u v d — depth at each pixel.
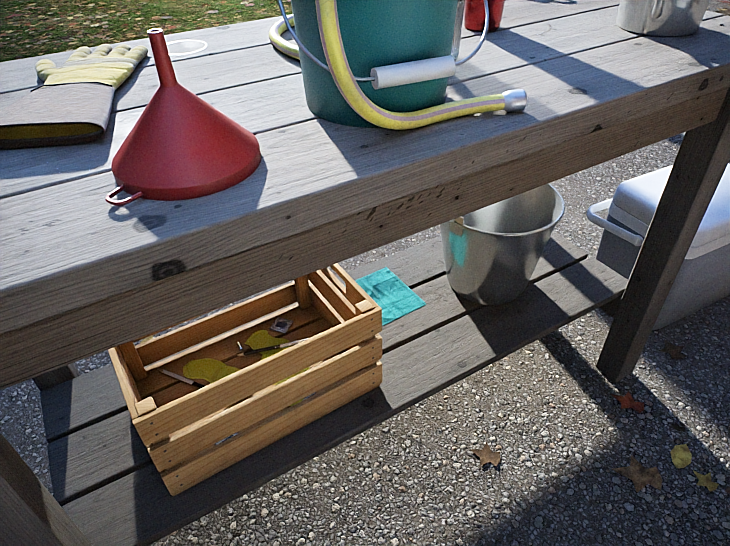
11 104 0.597
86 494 0.859
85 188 0.485
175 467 0.800
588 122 0.622
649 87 0.650
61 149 0.549
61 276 0.392
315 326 1.109
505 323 1.120
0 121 0.545
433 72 0.526
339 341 0.846
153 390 0.987
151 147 0.462
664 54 0.744
